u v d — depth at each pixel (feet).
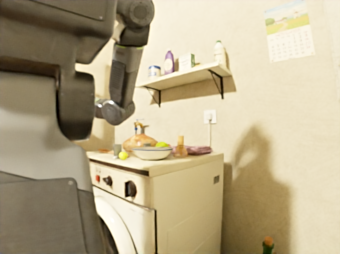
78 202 0.627
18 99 0.660
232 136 3.296
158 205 1.780
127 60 1.553
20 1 0.644
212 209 2.703
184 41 4.132
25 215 0.503
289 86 2.653
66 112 0.809
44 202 0.558
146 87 4.198
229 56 3.377
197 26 3.897
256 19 3.011
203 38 3.784
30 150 0.620
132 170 1.853
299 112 2.546
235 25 3.291
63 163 0.677
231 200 3.217
